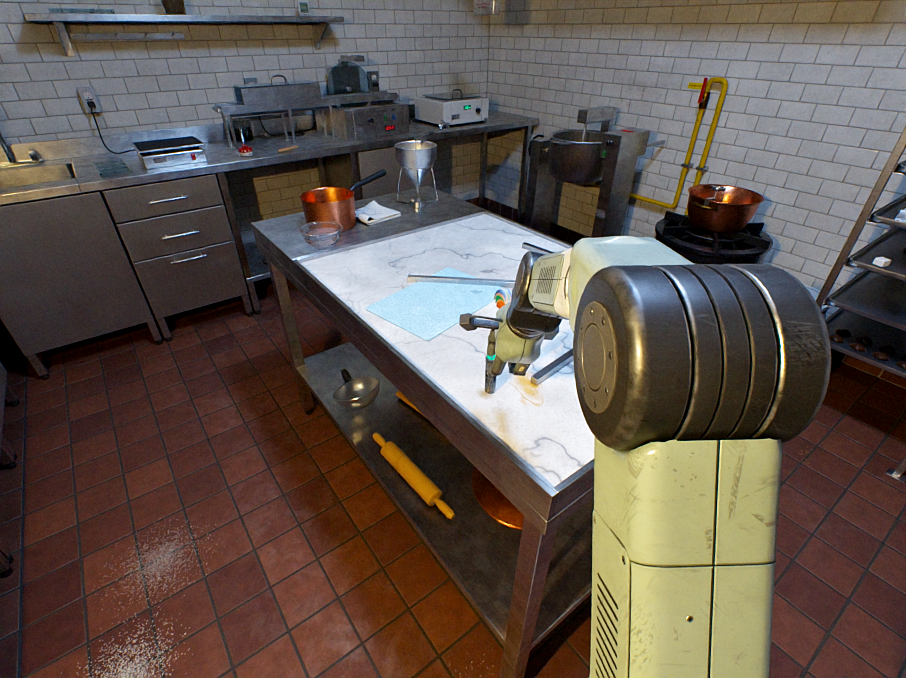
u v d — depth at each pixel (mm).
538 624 1111
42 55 2228
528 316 574
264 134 2857
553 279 406
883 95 1981
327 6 2853
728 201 2379
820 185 2257
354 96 2791
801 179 2310
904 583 1473
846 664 1286
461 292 1218
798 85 2196
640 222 3100
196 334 2660
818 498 1737
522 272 527
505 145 3856
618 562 247
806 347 205
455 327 1083
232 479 1810
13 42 2154
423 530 1318
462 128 3115
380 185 2920
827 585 1469
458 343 1029
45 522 1654
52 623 1374
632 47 2755
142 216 2231
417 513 1364
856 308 1796
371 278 1293
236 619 1383
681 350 204
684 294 215
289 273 1439
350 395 1780
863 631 1356
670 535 223
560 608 1142
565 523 1337
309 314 2844
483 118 3287
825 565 1522
